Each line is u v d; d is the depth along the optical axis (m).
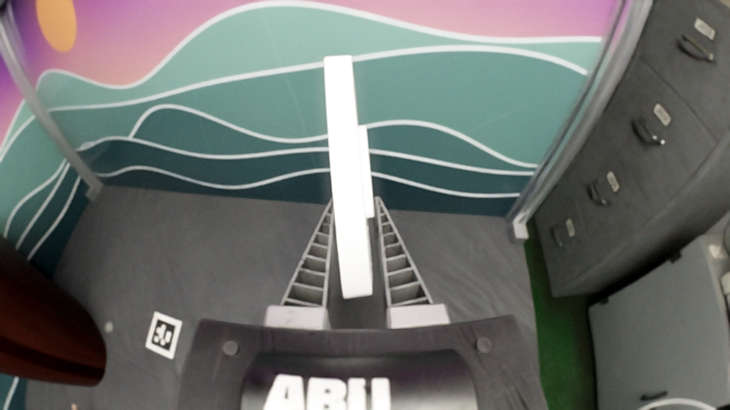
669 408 0.276
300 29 0.246
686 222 0.471
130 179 0.510
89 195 0.499
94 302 0.351
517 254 0.431
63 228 0.418
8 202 0.232
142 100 0.321
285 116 0.344
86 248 0.427
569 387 0.751
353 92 0.167
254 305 0.386
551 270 1.068
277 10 0.228
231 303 0.386
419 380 0.061
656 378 0.398
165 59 0.267
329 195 0.478
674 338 0.389
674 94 0.384
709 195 0.354
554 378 0.792
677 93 0.372
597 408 0.644
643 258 0.684
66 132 0.378
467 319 0.369
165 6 0.208
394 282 0.136
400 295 0.127
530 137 0.324
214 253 0.440
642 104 0.529
